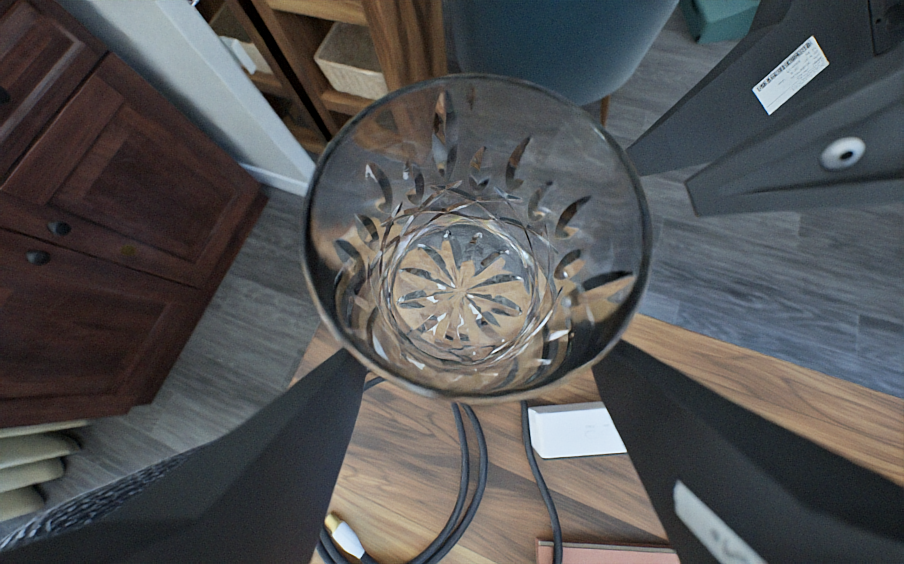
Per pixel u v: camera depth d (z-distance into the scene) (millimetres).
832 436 293
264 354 1140
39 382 789
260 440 59
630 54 941
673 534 65
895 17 96
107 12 691
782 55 103
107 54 719
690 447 57
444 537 290
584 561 270
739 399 307
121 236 851
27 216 680
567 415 266
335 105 1012
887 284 1033
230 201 1131
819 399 302
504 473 306
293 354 1132
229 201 1129
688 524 60
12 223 663
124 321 927
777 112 109
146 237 914
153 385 1109
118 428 1109
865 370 969
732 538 50
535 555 286
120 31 739
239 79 812
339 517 308
